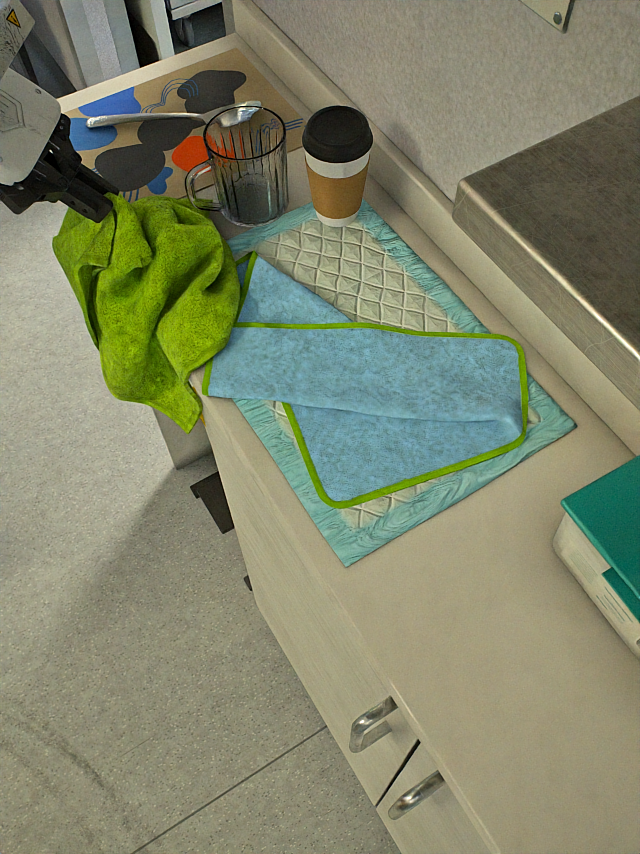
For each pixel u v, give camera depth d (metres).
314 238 0.776
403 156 0.765
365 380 0.680
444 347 0.701
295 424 0.662
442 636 0.571
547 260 0.269
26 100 0.635
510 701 0.547
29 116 0.633
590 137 0.301
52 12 1.940
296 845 1.293
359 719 0.588
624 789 0.517
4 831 1.312
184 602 1.510
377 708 0.589
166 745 1.377
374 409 0.659
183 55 0.936
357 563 0.601
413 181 0.750
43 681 1.438
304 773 1.350
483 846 0.580
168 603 1.510
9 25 0.567
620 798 0.514
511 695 0.549
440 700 0.548
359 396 0.667
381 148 0.775
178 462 1.637
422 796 0.558
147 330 0.716
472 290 0.740
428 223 0.763
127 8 2.019
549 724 0.539
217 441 0.821
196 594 1.518
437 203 0.732
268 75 0.913
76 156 0.669
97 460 1.676
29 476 1.659
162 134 0.861
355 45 0.756
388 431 0.657
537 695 0.549
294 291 0.726
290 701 1.412
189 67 0.921
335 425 0.661
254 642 1.468
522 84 0.576
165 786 1.343
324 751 1.367
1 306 1.901
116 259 0.684
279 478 0.640
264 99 0.889
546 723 0.539
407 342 0.700
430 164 0.739
